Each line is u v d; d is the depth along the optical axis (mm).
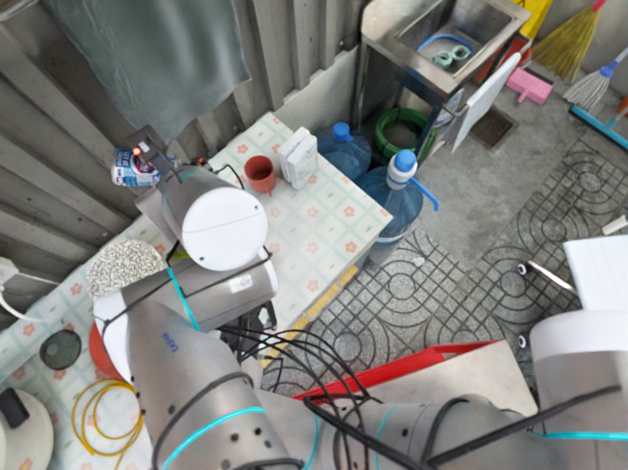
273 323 676
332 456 406
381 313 1699
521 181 1944
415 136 1810
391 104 1876
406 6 1255
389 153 1728
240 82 833
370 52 1405
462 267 1778
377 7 1176
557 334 285
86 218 909
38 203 771
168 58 625
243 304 453
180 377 327
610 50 2025
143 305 394
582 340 268
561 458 255
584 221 1868
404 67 1185
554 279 1638
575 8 2005
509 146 2018
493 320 1692
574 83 2180
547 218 1872
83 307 911
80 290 926
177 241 483
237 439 289
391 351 1641
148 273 853
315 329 1671
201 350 354
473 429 301
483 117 2092
